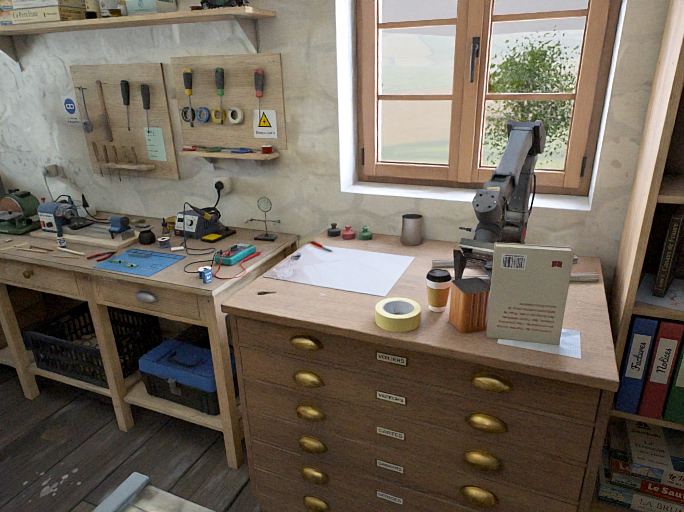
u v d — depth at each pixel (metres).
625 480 1.569
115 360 2.017
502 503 1.266
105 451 2.024
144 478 0.893
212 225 2.119
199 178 2.203
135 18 1.794
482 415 1.189
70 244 2.042
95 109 2.275
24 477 1.908
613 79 1.445
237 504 1.759
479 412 1.194
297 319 1.280
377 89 1.926
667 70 1.216
